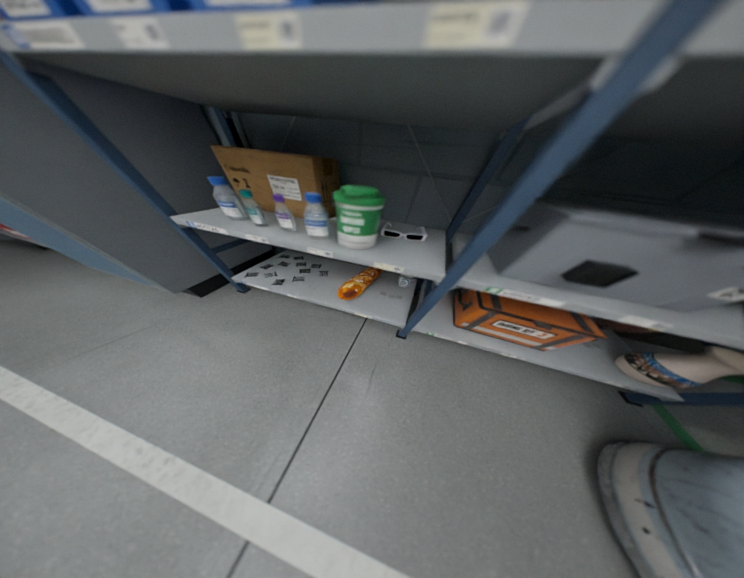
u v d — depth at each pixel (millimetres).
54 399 445
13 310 642
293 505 346
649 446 412
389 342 680
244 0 165
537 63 145
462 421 488
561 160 176
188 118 522
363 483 378
